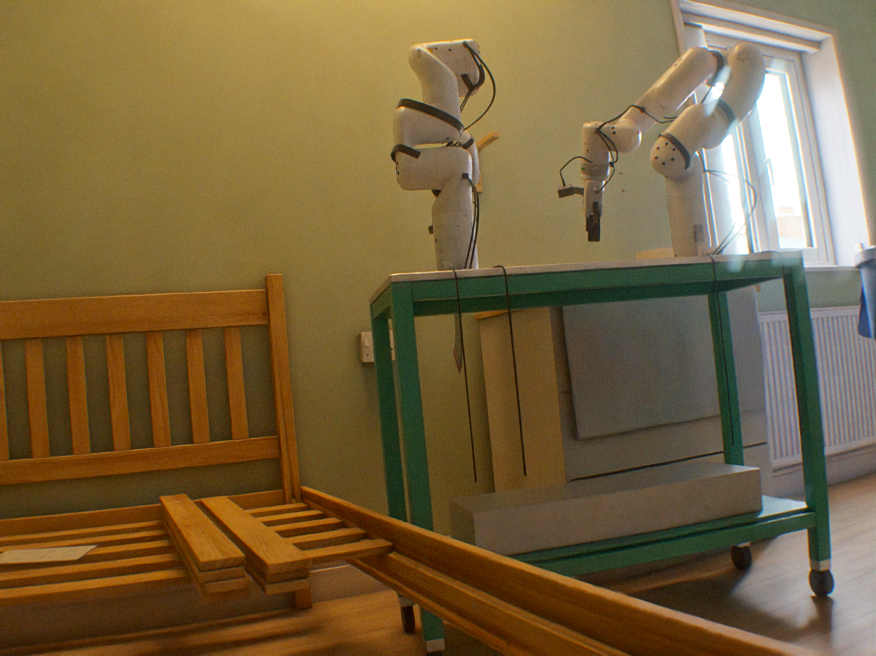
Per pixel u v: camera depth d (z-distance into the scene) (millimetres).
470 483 2374
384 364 1833
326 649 1706
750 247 3286
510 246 2521
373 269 2322
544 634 891
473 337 2431
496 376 2317
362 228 2321
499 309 1905
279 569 1108
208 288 2119
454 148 1723
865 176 3348
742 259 1667
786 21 3222
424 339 2364
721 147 3035
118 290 2019
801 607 1602
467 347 2419
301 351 2207
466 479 2370
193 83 2157
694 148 1745
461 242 1691
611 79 2775
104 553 1511
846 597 1612
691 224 1815
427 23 2488
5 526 1790
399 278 1508
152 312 2000
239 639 1818
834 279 3167
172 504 1740
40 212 1953
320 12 2339
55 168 1979
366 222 2328
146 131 2090
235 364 2080
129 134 2070
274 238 2209
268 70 2253
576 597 864
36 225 1946
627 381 2066
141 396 2015
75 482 1921
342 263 2284
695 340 2183
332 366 2239
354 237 2308
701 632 670
